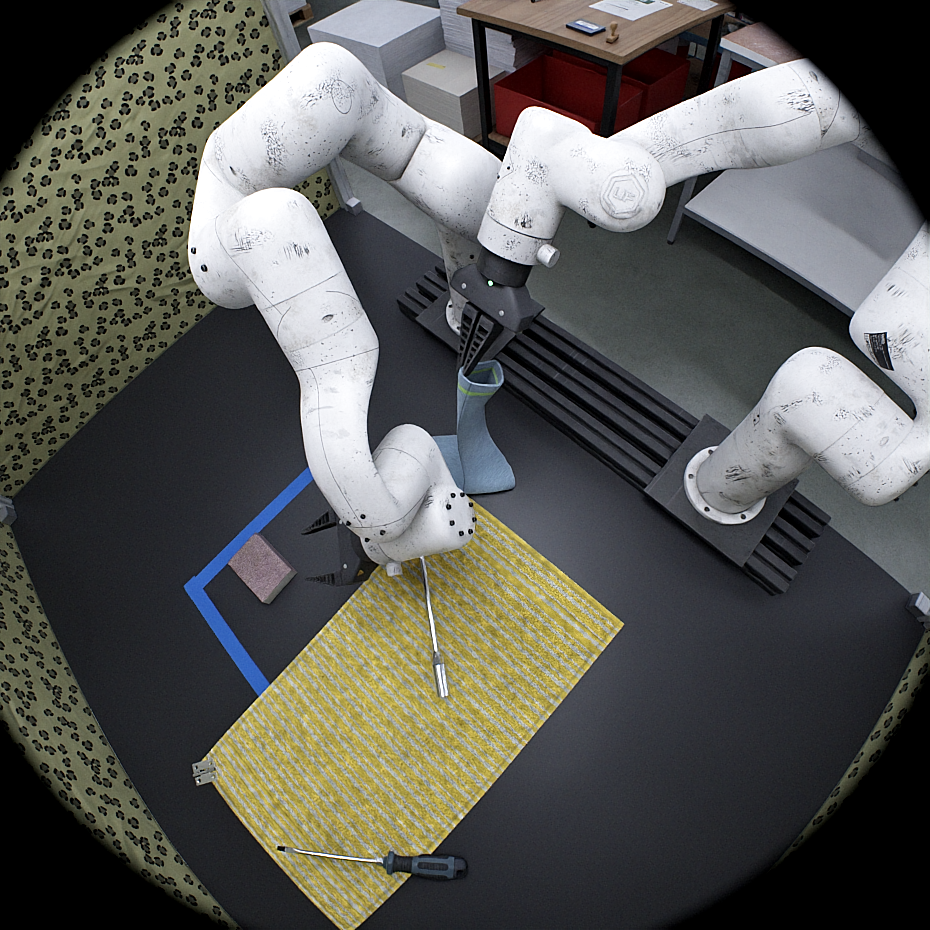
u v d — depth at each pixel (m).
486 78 1.897
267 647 0.722
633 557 0.705
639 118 1.950
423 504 0.508
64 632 0.772
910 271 0.343
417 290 0.974
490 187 0.496
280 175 0.398
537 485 0.771
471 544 0.742
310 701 0.677
